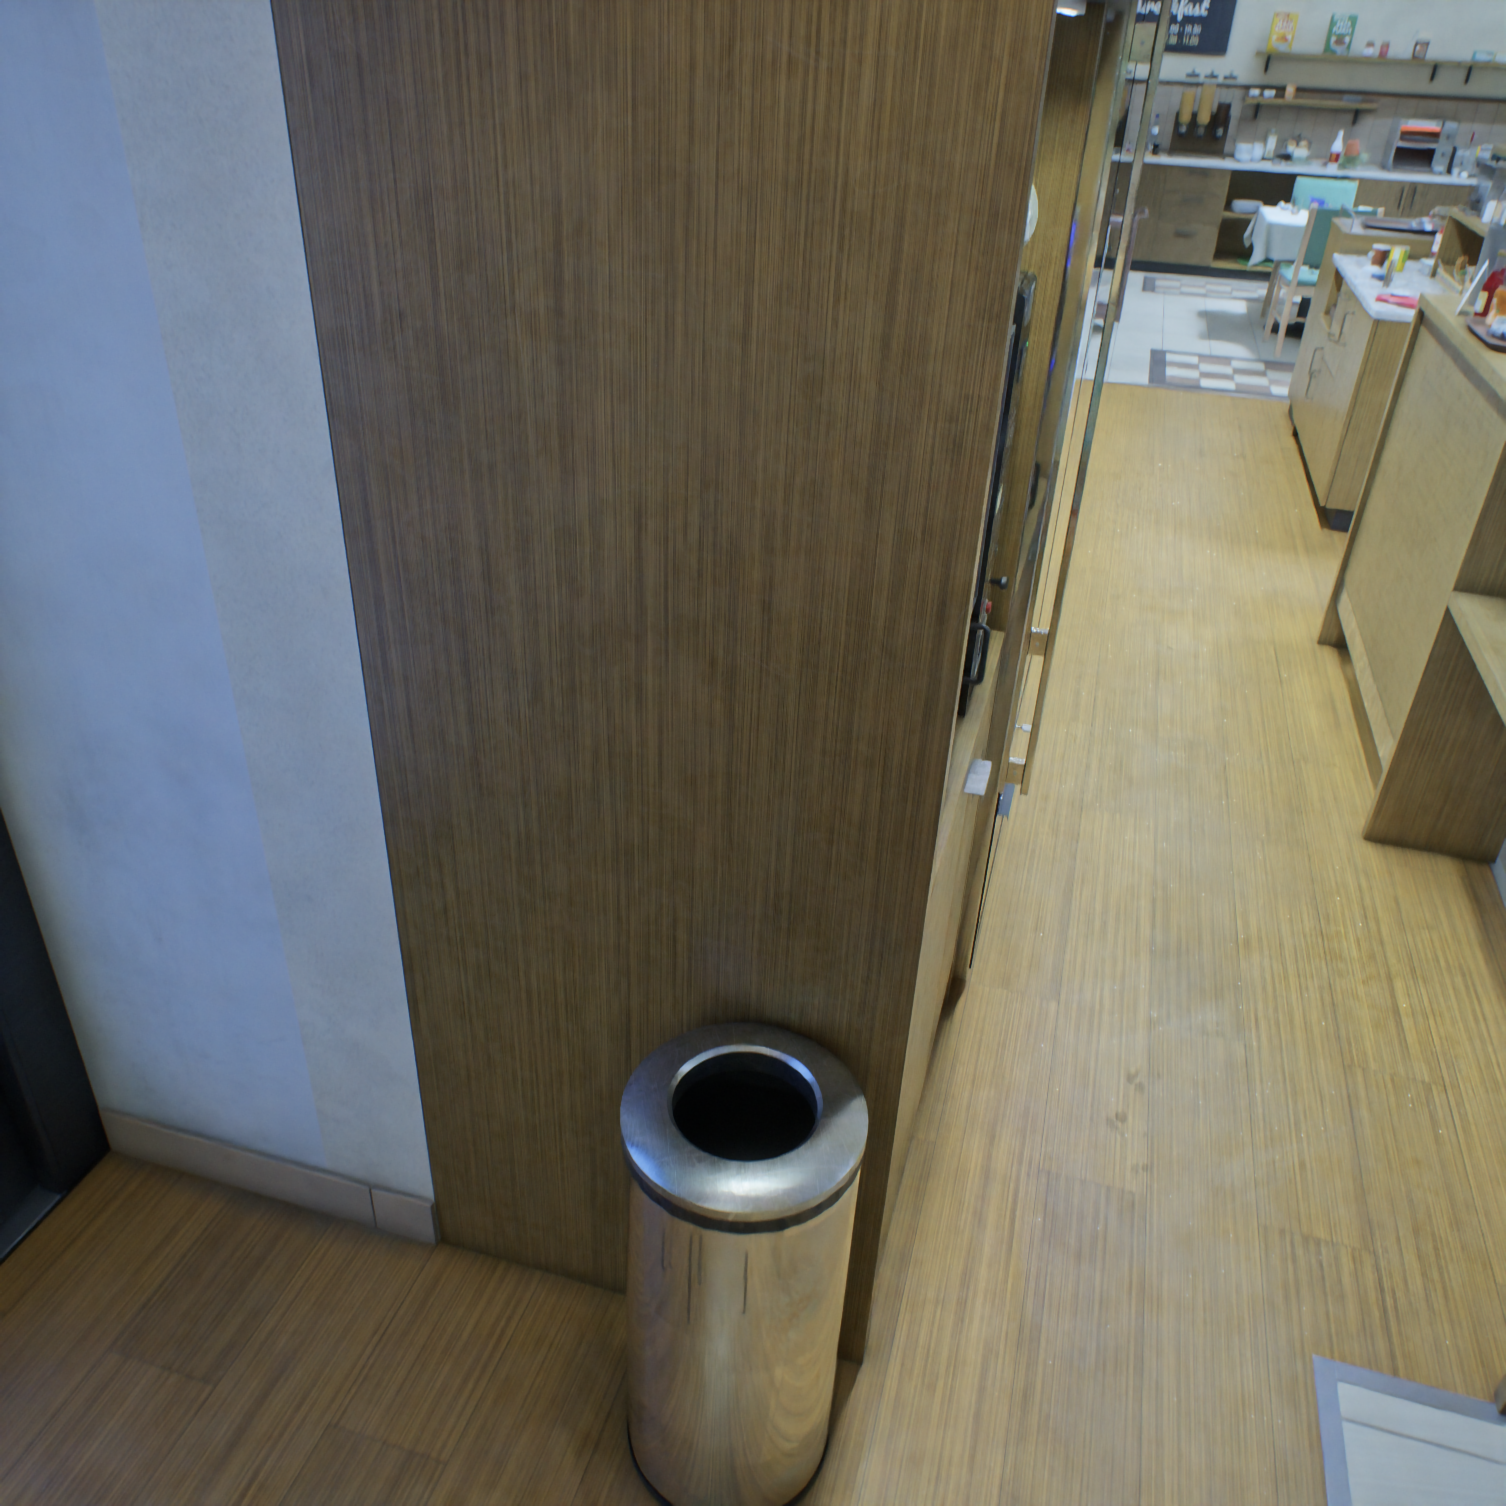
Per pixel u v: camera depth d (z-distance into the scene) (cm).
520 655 145.9
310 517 144.8
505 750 153.5
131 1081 212.3
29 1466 174.9
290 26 117.9
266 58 120.0
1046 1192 223.1
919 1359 194.3
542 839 158.9
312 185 125.0
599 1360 192.0
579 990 170.4
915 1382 190.9
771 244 115.1
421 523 140.9
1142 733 370.3
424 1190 203.6
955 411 117.8
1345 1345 199.3
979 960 277.6
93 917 193.2
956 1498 176.2
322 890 175.3
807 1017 160.9
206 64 122.0
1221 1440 185.0
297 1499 172.5
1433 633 297.1
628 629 139.9
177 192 129.5
